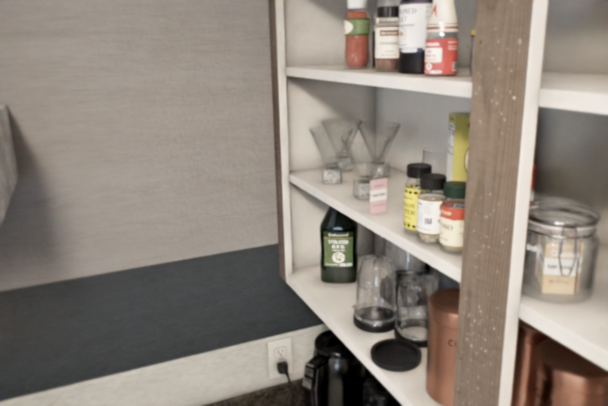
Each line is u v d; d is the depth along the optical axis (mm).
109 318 1299
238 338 1454
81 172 1193
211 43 1236
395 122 1349
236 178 1340
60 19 1104
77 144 1175
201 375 1436
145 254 1296
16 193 1151
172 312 1360
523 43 576
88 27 1128
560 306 651
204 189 1314
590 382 675
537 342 791
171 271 1332
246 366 1485
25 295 1209
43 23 1094
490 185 652
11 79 1096
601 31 800
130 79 1186
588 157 849
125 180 1235
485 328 696
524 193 617
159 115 1229
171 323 1366
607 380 677
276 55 1259
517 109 596
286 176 1337
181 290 1355
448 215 800
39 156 1151
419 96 1241
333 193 1158
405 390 932
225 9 1230
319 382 1432
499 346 675
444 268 793
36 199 1170
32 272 1203
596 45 811
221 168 1318
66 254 1223
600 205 841
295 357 1543
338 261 1328
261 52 1287
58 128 1153
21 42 1087
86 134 1178
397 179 1262
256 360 1493
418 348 1033
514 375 820
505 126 616
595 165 840
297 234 1425
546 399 714
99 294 1275
